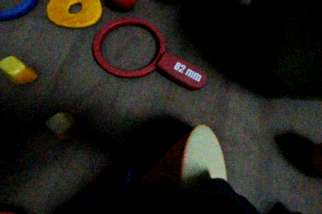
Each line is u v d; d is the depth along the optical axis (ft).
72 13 0.609
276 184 0.474
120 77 0.532
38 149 0.439
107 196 0.198
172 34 0.626
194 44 0.621
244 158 0.491
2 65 0.432
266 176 0.479
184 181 0.247
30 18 0.581
